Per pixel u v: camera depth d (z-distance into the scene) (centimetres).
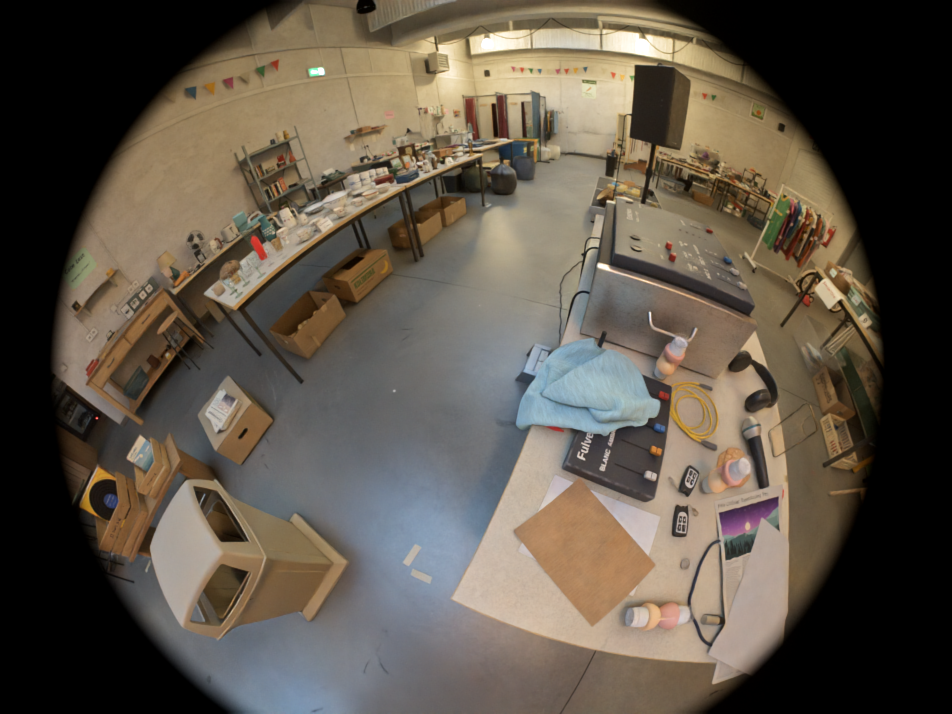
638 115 93.2
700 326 43.9
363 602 83.6
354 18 178.7
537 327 169.9
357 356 171.6
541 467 45.8
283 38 131.4
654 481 37.0
